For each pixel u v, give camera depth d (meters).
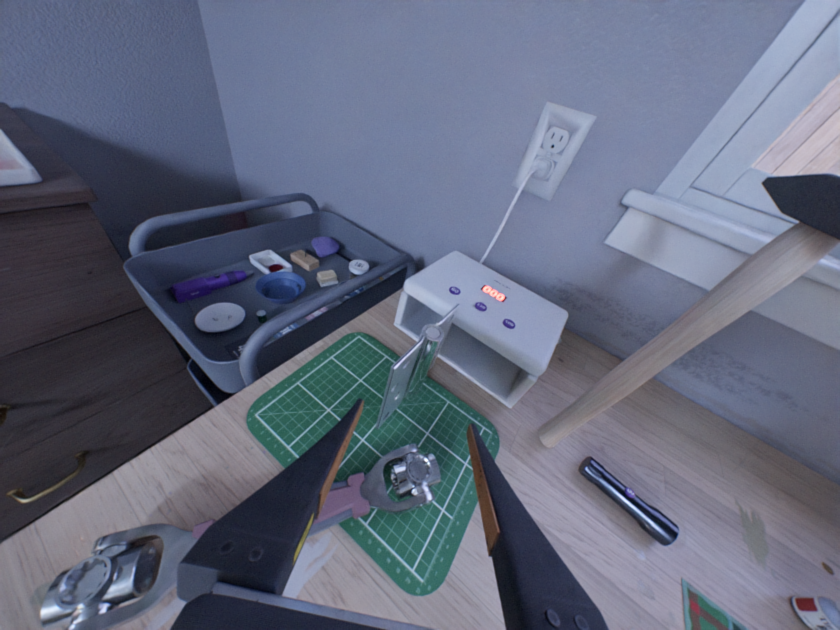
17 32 0.519
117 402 0.600
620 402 0.392
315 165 0.704
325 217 0.700
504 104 0.405
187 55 0.716
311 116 0.636
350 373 0.327
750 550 0.280
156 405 0.679
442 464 0.274
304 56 0.571
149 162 0.769
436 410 0.316
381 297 0.566
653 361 0.208
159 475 0.220
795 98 0.290
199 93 0.774
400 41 0.448
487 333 0.308
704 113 0.299
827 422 0.355
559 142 0.382
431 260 0.624
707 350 0.397
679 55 0.291
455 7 0.385
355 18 0.473
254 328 0.471
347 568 0.205
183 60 0.715
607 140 0.357
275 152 0.776
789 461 0.381
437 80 0.443
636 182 0.359
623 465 0.320
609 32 0.313
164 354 0.625
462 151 0.472
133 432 0.668
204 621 0.070
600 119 0.351
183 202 0.884
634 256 0.387
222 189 0.955
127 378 0.587
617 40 0.312
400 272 0.573
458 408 0.324
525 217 0.461
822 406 0.351
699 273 0.354
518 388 0.316
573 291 0.471
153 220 0.435
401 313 0.379
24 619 0.158
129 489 0.210
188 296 0.478
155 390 0.655
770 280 0.152
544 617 0.089
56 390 0.496
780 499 0.332
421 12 0.412
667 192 0.377
